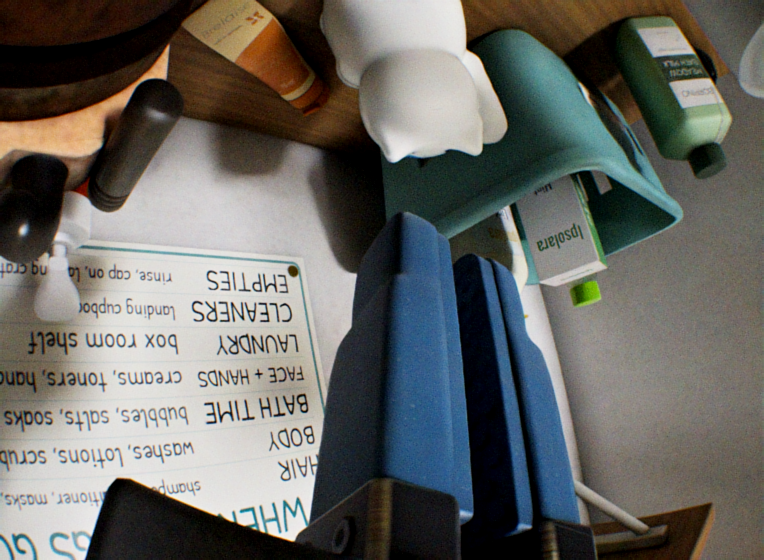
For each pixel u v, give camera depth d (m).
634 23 0.303
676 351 0.496
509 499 0.053
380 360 0.059
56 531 0.185
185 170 0.332
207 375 0.291
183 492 0.250
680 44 0.291
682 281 0.496
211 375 0.293
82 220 0.171
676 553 0.279
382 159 0.400
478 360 0.074
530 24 0.315
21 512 0.174
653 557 0.293
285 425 0.317
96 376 0.239
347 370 0.068
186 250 0.310
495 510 0.053
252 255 0.346
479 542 0.053
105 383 0.242
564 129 0.271
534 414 0.064
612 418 0.551
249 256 0.344
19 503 0.176
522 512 0.051
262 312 0.336
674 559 0.270
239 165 0.368
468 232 0.370
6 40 0.064
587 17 0.309
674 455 0.481
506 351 0.073
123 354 0.256
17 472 0.182
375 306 0.070
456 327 0.070
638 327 0.536
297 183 0.405
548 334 0.619
